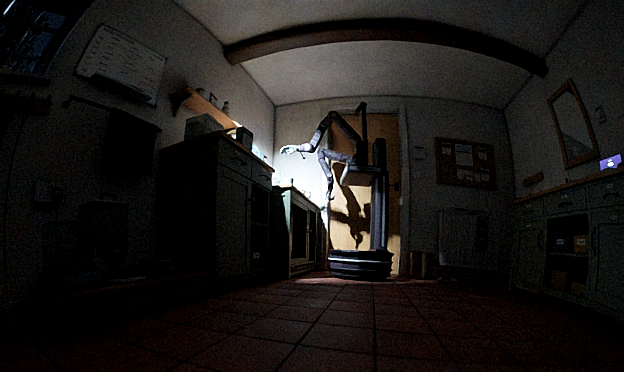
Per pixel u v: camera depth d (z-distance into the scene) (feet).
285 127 8.466
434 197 7.250
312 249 8.644
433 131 6.716
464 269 7.330
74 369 1.245
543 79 2.212
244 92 6.161
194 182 3.734
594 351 1.218
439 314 2.971
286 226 5.925
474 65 3.791
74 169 2.370
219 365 1.574
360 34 3.739
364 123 6.119
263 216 5.845
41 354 1.322
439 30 2.832
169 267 3.126
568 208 2.491
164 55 3.067
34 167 1.740
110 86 2.315
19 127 1.231
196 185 3.730
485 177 6.369
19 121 1.179
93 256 2.379
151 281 2.668
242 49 4.553
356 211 8.487
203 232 3.836
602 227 1.567
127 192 3.398
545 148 3.700
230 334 2.198
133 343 1.824
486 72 3.832
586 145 1.818
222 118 4.891
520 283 4.578
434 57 4.186
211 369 1.521
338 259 6.471
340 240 8.884
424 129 6.813
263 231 5.917
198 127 3.633
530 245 4.109
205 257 3.906
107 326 2.157
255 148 6.725
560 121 2.471
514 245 4.855
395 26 3.206
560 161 3.185
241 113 6.262
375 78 6.011
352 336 2.192
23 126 1.289
